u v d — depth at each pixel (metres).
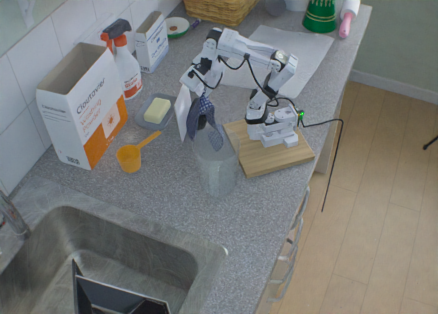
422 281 1.832
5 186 1.030
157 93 1.231
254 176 1.067
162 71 1.329
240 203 1.021
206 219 0.996
